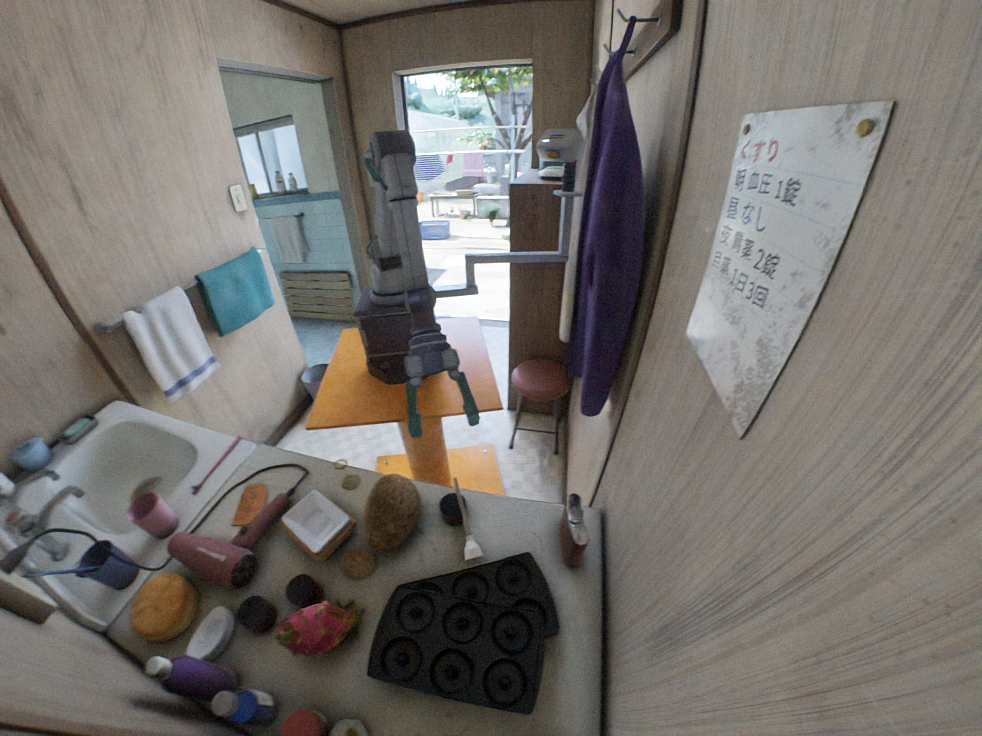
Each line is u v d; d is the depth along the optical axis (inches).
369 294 35.06
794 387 6.31
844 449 4.70
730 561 7.54
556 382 58.95
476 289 35.77
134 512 20.03
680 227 14.20
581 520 19.65
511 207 51.23
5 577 8.84
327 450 67.27
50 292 27.07
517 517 23.93
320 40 61.61
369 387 35.18
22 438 24.77
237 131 86.92
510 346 66.59
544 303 59.72
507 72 150.46
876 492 3.88
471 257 33.86
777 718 4.32
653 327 17.74
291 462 28.26
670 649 9.39
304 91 76.62
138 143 33.69
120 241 34.31
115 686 9.28
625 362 23.81
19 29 17.77
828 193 5.26
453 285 36.27
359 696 14.27
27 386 25.35
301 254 103.50
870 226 4.35
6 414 23.29
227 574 17.41
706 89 10.75
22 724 3.90
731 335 9.27
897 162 3.67
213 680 12.38
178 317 41.41
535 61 64.85
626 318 21.97
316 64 62.60
